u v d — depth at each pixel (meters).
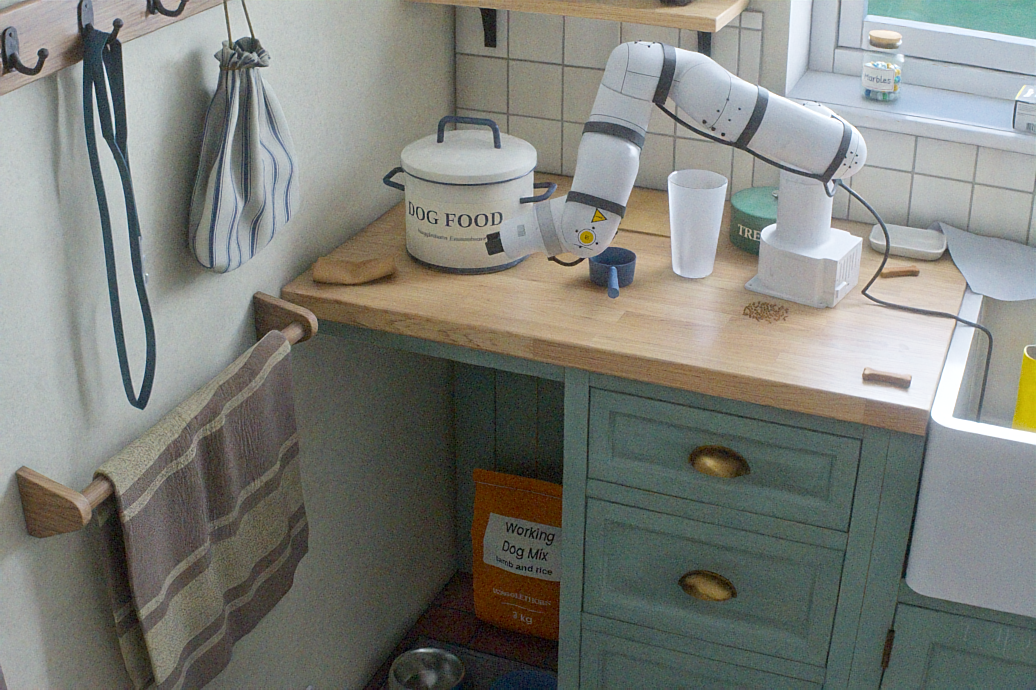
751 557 1.998
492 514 2.704
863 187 2.296
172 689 1.787
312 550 2.325
